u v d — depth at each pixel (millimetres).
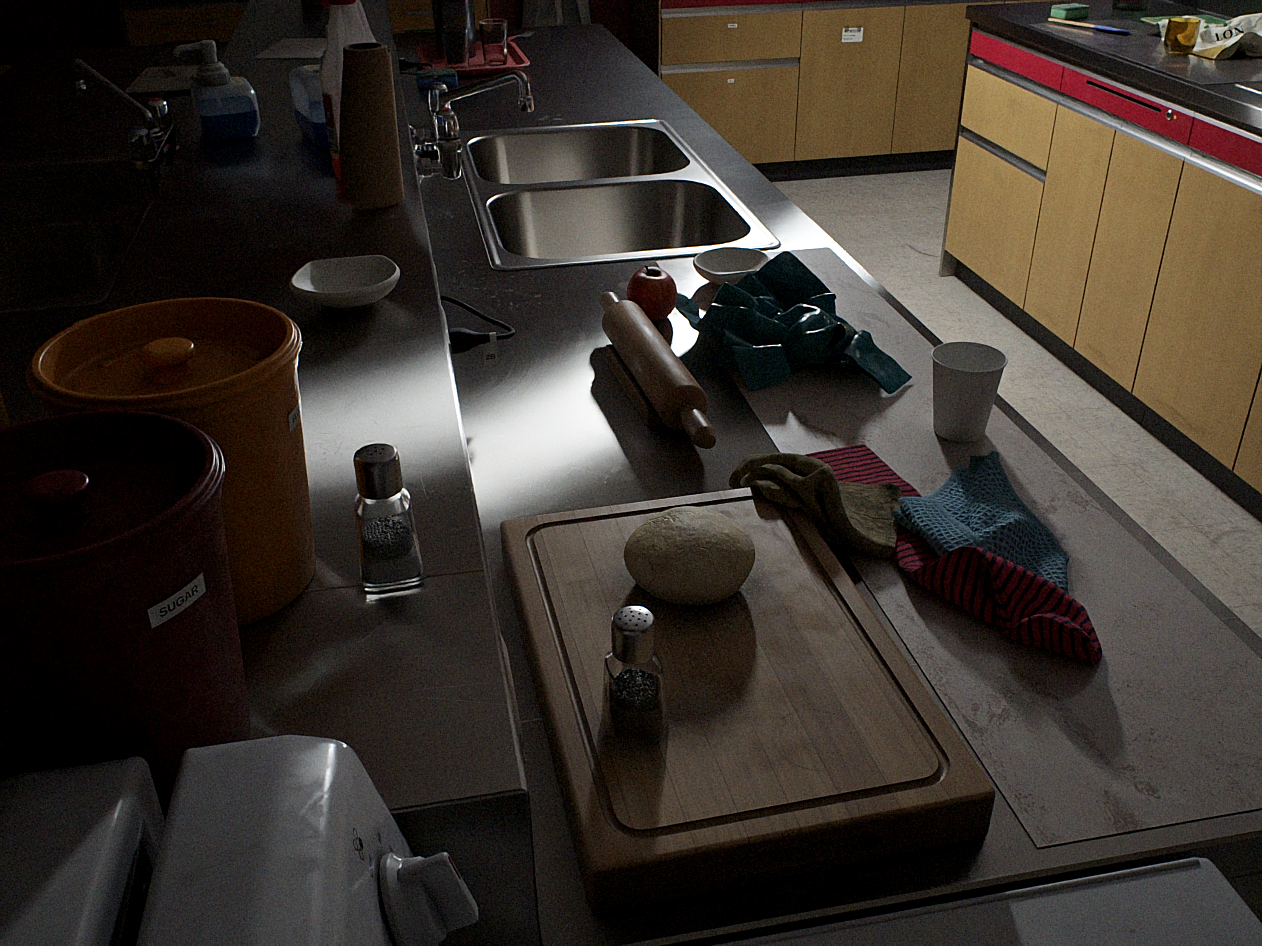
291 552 794
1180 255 2928
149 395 682
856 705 867
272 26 2781
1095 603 1040
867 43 5006
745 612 966
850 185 5227
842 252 1825
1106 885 777
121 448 669
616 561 1032
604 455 1283
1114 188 3165
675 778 806
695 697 877
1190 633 1001
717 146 2366
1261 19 3102
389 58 1507
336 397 1083
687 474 1245
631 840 759
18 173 2317
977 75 3823
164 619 588
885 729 845
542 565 1028
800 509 1102
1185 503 2907
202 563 604
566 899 773
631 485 1227
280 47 2541
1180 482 2994
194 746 637
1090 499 1189
